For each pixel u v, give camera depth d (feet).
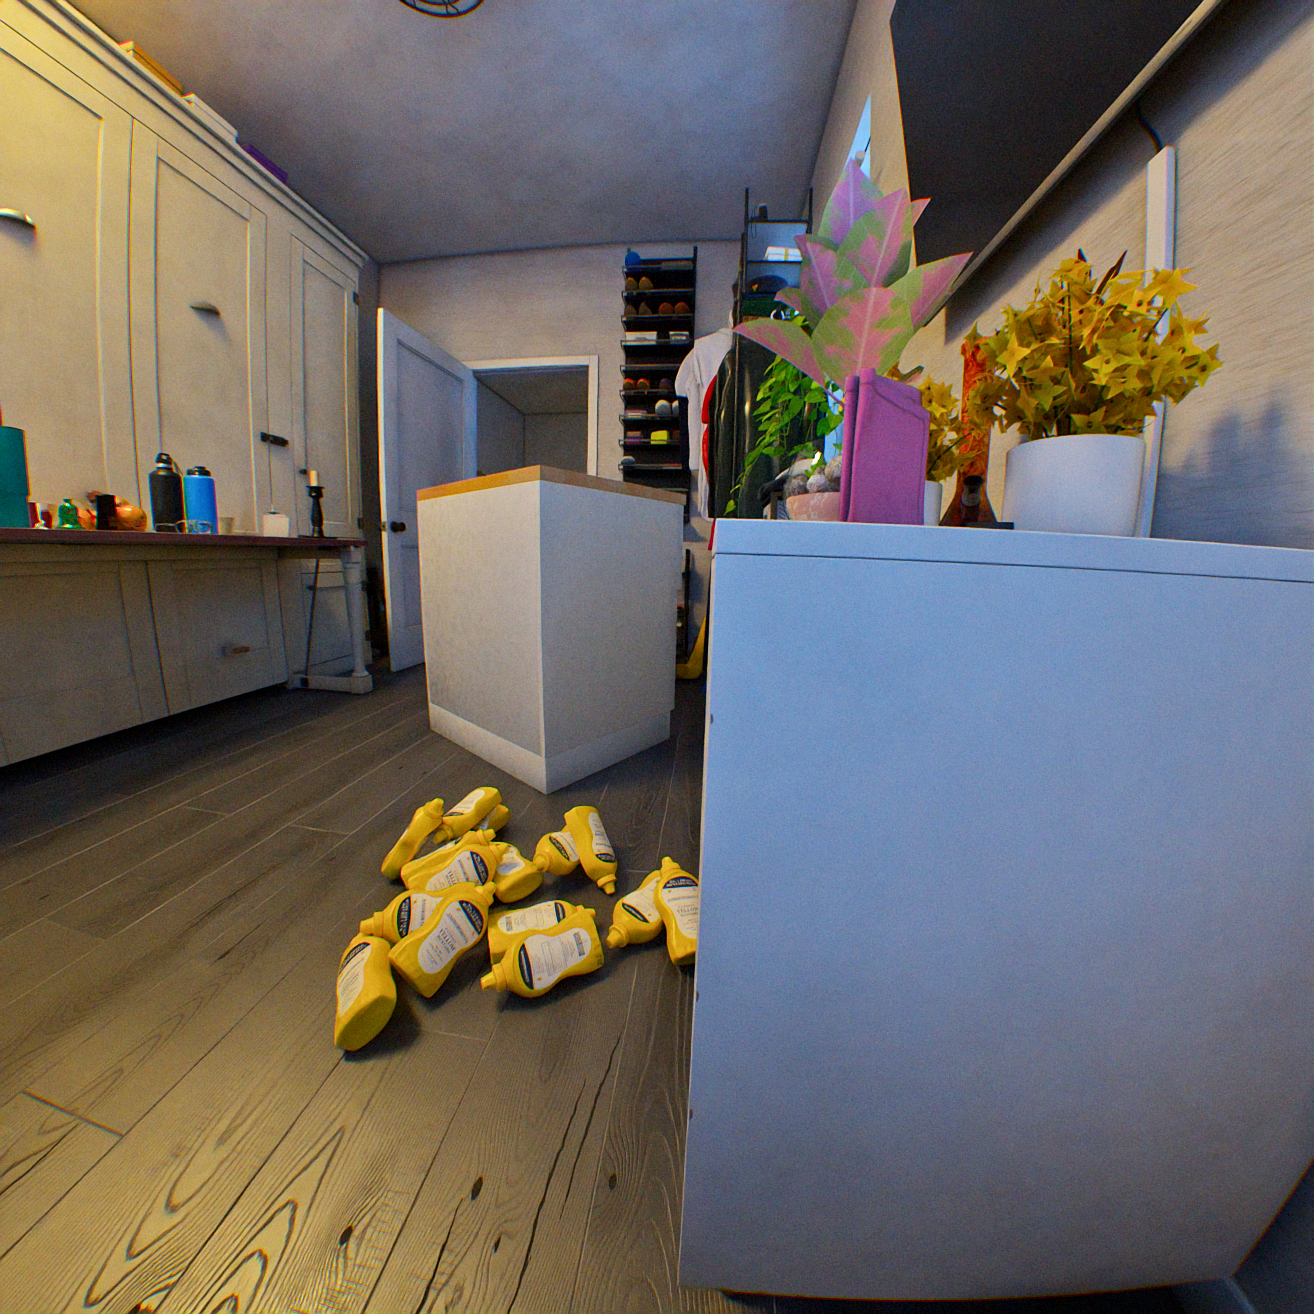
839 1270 0.925
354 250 7.634
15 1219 1.036
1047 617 0.648
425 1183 1.391
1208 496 1.297
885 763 0.705
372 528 10.733
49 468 3.935
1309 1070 0.736
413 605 8.889
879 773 0.709
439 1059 1.846
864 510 0.940
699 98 6.080
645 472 10.124
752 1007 0.802
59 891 2.482
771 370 6.359
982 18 1.847
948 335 3.009
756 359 6.340
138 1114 1.436
